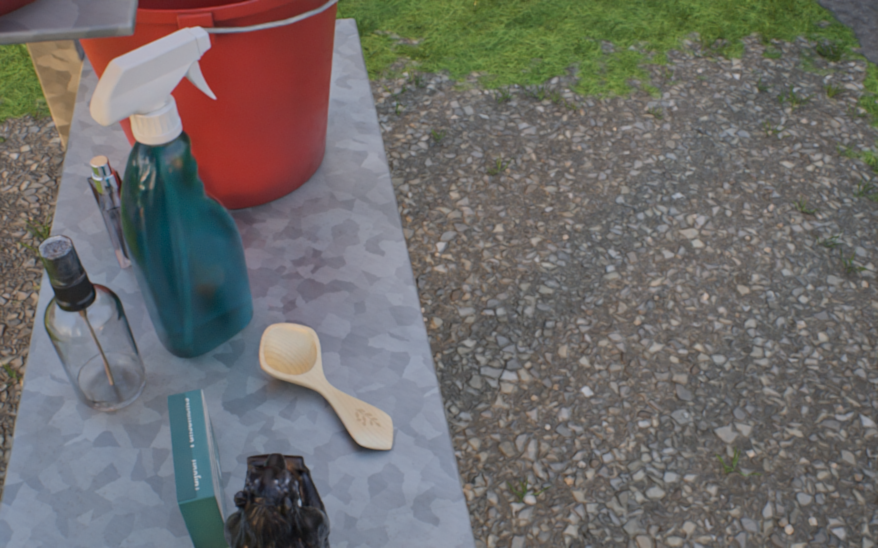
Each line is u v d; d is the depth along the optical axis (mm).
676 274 1110
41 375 746
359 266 847
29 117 1315
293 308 807
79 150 965
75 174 936
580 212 1190
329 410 727
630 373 996
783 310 1070
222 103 782
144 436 705
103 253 852
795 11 1580
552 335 1033
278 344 751
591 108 1364
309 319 798
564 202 1204
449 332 1033
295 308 807
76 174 936
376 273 841
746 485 896
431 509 665
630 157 1278
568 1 1603
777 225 1179
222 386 742
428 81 1407
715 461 916
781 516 872
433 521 658
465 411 954
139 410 723
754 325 1052
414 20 1542
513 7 1583
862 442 937
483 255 1126
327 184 933
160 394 735
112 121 586
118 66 576
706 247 1146
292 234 877
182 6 950
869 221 1190
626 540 850
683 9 1591
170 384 742
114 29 349
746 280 1105
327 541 569
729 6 1603
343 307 809
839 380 995
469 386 978
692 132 1325
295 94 822
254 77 772
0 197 1185
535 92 1392
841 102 1391
